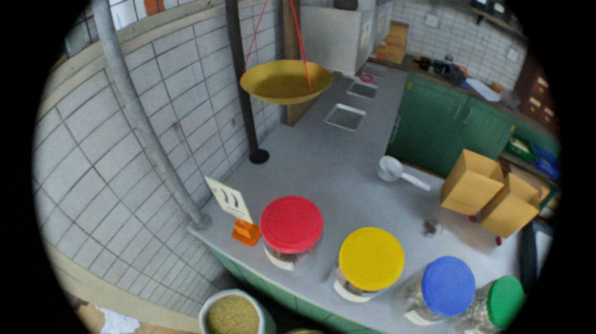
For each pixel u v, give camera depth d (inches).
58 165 8.69
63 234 9.51
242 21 19.09
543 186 47.08
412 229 21.36
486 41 43.97
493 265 17.25
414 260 19.05
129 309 16.43
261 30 22.16
